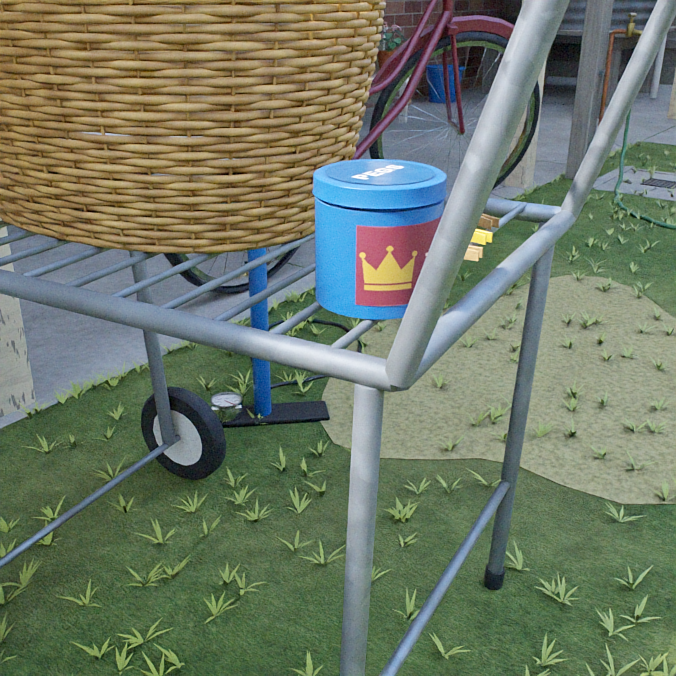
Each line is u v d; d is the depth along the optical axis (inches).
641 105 225.00
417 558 46.81
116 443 58.31
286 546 47.74
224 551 47.29
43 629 41.50
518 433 40.15
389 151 160.80
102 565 46.09
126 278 90.76
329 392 65.62
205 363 70.68
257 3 24.26
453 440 58.81
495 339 75.64
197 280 79.56
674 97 200.96
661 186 133.27
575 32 219.18
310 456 56.85
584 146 135.59
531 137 116.61
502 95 16.52
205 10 23.99
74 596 43.75
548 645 40.69
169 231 30.18
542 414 62.46
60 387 66.23
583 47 130.39
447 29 101.38
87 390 65.87
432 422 61.22
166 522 49.80
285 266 94.94
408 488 53.31
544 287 36.82
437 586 34.17
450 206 18.05
